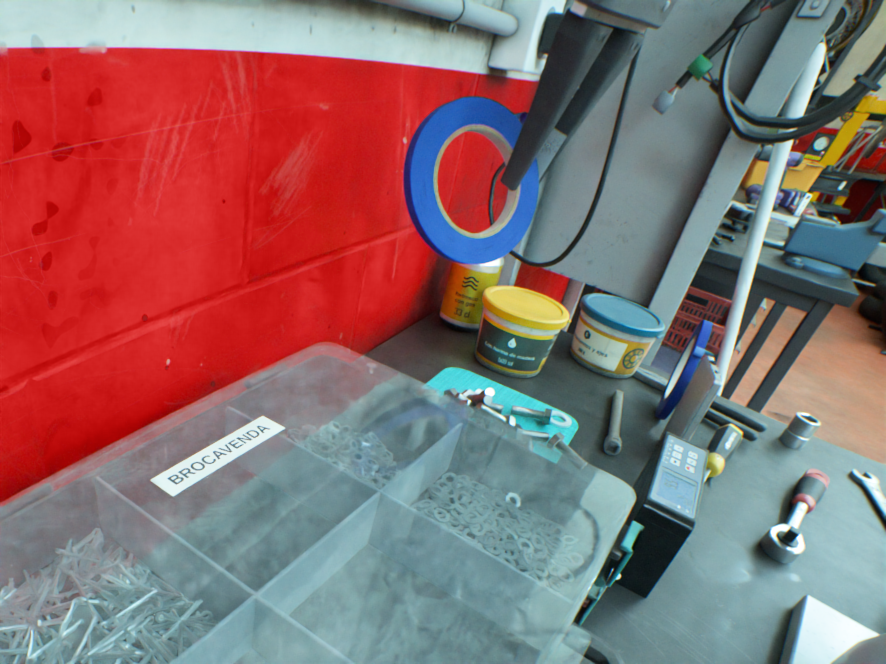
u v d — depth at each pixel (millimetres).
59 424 375
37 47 242
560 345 784
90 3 249
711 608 437
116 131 299
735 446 584
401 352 710
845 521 545
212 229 399
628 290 854
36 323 323
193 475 316
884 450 2490
